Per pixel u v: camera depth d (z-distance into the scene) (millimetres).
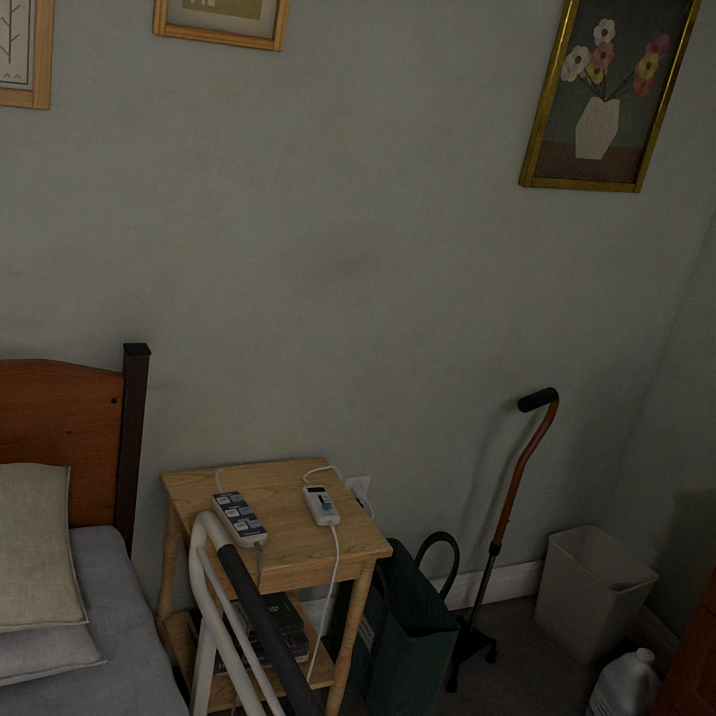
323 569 1823
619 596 2382
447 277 2063
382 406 2162
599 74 1971
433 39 1769
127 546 1896
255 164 1731
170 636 2041
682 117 2143
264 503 1910
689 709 1889
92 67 1522
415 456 2290
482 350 2218
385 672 2113
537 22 1852
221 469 1892
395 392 2159
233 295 1844
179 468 1990
